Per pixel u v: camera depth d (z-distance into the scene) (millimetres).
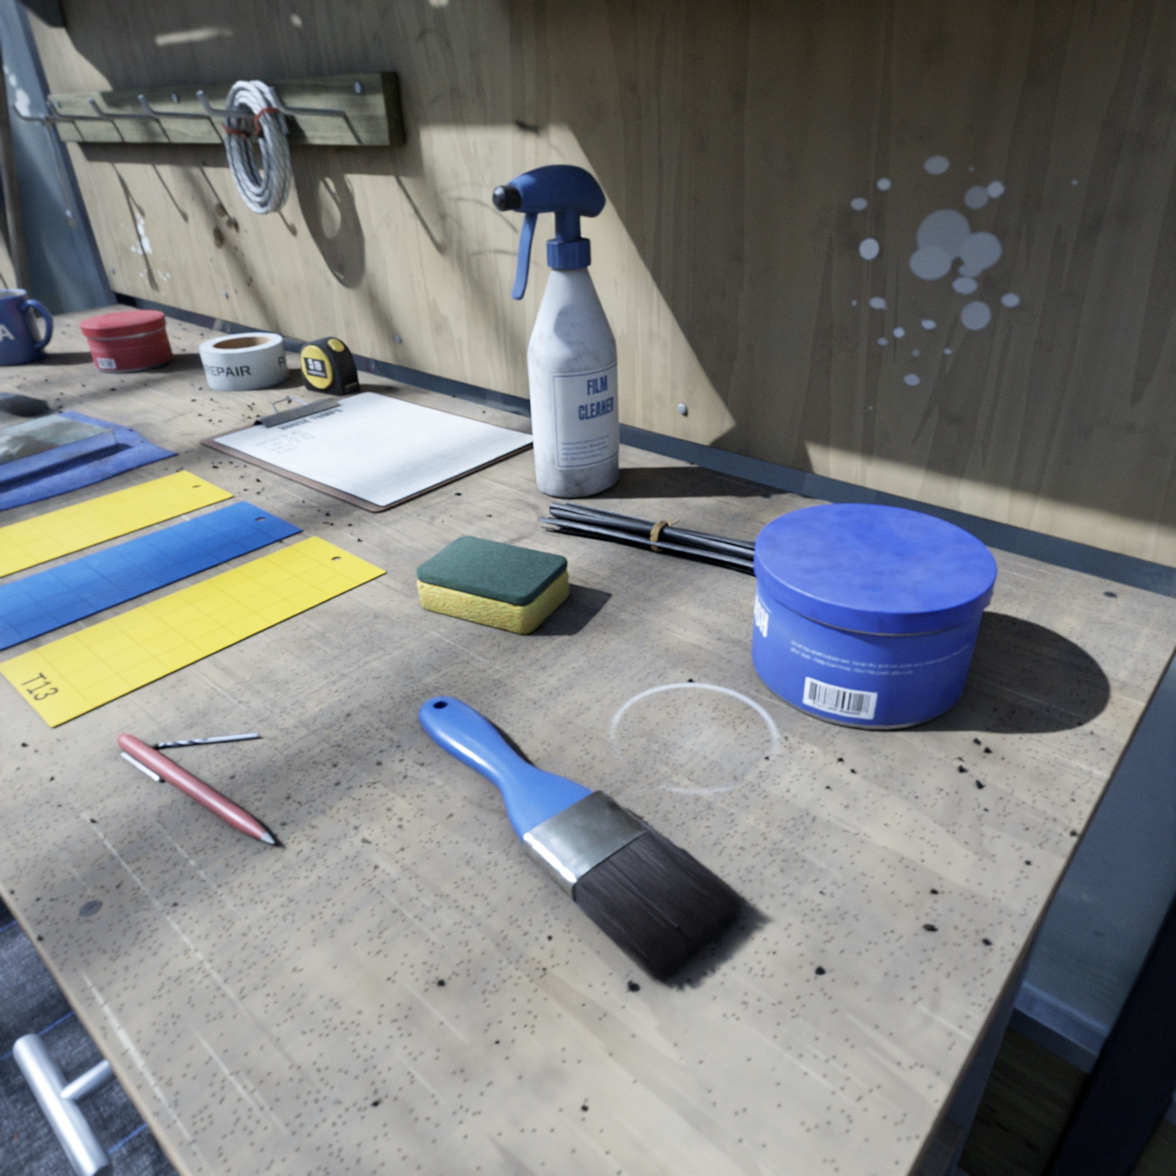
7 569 684
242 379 1098
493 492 794
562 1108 308
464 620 599
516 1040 330
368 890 396
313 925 380
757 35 638
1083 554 2350
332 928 378
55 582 662
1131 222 531
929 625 443
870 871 397
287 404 1049
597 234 811
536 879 398
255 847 420
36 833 433
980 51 548
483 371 1003
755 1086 312
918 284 632
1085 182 539
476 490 799
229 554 695
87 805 450
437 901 389
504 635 581
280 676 547
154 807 447
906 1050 322
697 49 673
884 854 405
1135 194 524
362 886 398
